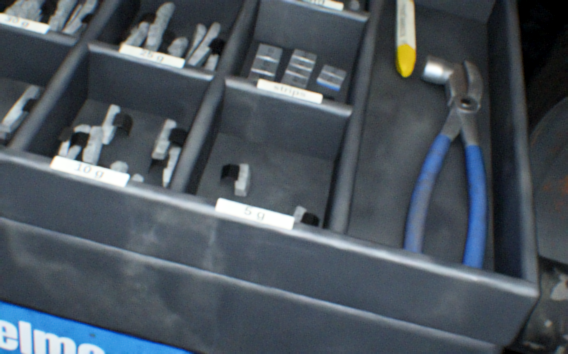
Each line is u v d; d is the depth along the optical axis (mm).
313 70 688
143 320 555
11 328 629
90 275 534
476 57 752
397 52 715
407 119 664
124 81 592
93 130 551
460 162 637
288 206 567
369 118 655
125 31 661
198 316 543
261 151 602
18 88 601
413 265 483
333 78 678
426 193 583
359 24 679
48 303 560
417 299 500
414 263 483
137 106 604
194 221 487
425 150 640
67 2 677
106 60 582
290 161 600
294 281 506
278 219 484
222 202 486
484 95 710
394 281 493
